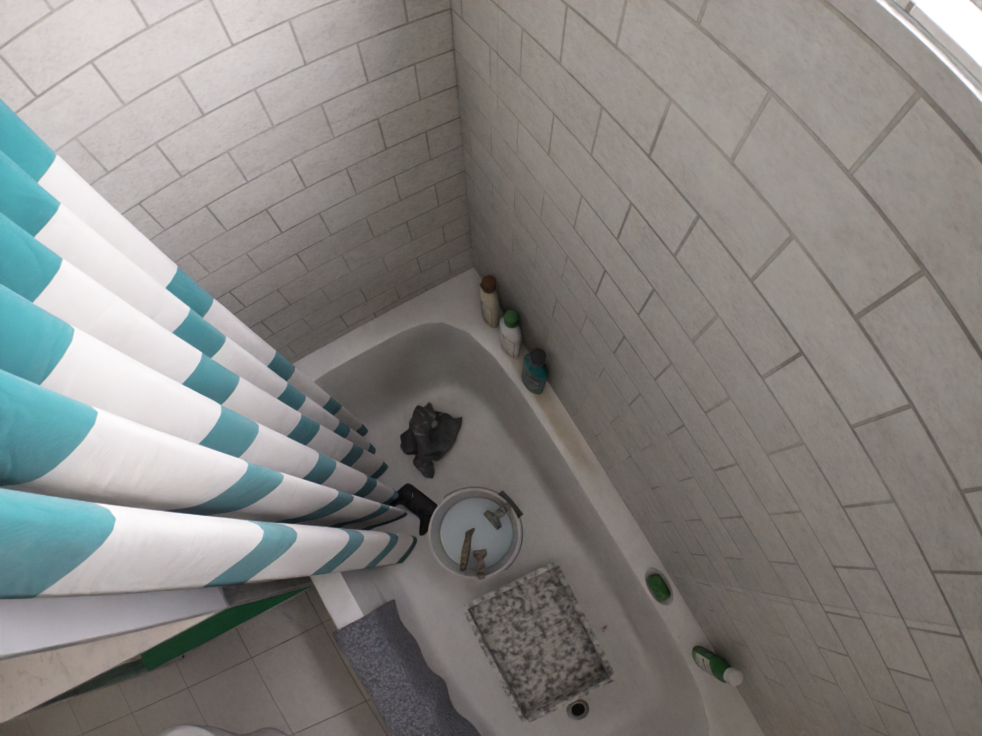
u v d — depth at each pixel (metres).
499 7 0.513
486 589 1.502
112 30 0.397
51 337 0.256
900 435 0.324
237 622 1.355
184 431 0.434
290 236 0.880
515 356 1.282
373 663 1.079
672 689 1.266
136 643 0.780
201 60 0.497
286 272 0.965
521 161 0.717
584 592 1.497
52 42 0.363
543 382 1.174
